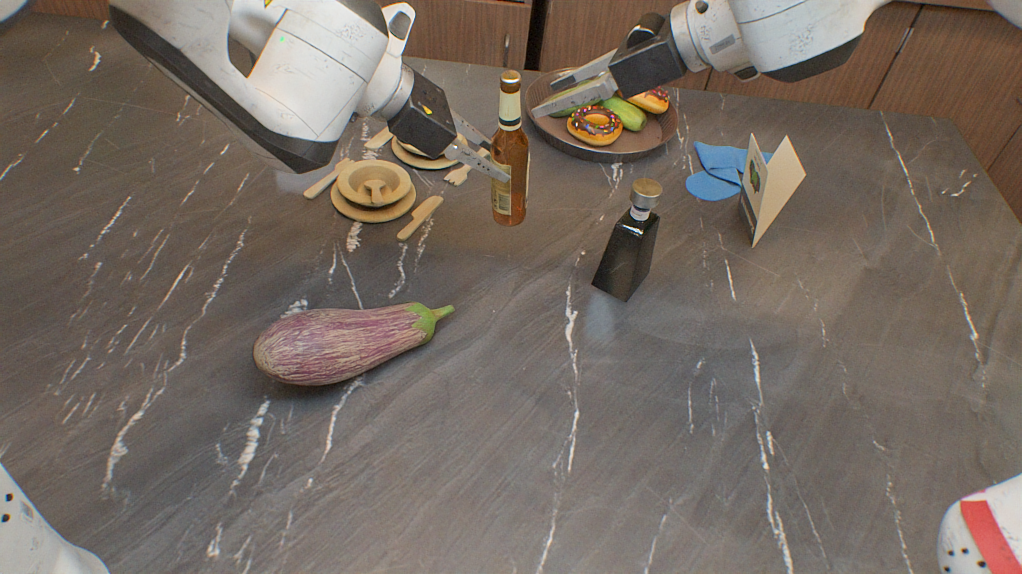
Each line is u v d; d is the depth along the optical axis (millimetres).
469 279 1068
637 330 1030
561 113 1365
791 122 1460
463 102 1396
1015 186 1903
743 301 1091
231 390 896
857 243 1213
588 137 1312
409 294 1036
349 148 1260
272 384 908
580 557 791
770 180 1164
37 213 1077
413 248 1102
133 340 934
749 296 1100
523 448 879
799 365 1014
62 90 1296
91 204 1101
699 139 1385
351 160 1231
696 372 987
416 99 815
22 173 1134
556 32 1655
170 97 1313
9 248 1023
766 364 1009
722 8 691
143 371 903
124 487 797
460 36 1672
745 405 956
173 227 1084
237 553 759
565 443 889
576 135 1326
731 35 696
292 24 645
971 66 1671
